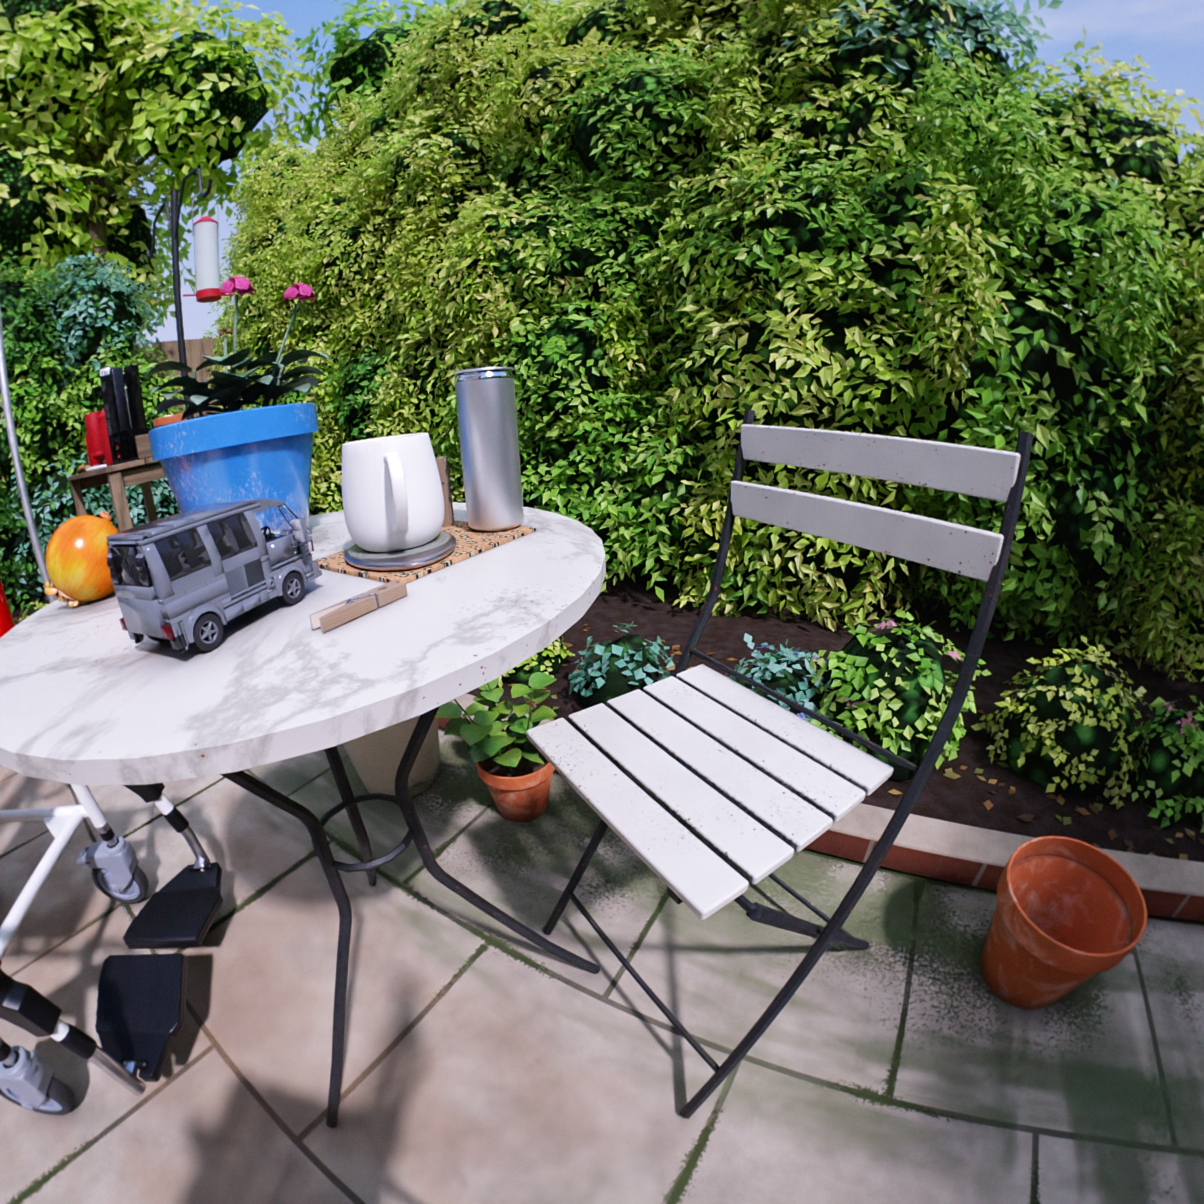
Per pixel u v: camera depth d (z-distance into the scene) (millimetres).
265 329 3284
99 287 2624
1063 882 609
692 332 2141
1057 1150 324
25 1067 322
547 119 2053
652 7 1691
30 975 547
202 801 1092
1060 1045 454
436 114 2384
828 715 1136
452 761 1286
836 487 1717
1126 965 522
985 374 1325
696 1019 644
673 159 1809
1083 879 582
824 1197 369
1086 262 1028
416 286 2457
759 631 1807
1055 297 1137
